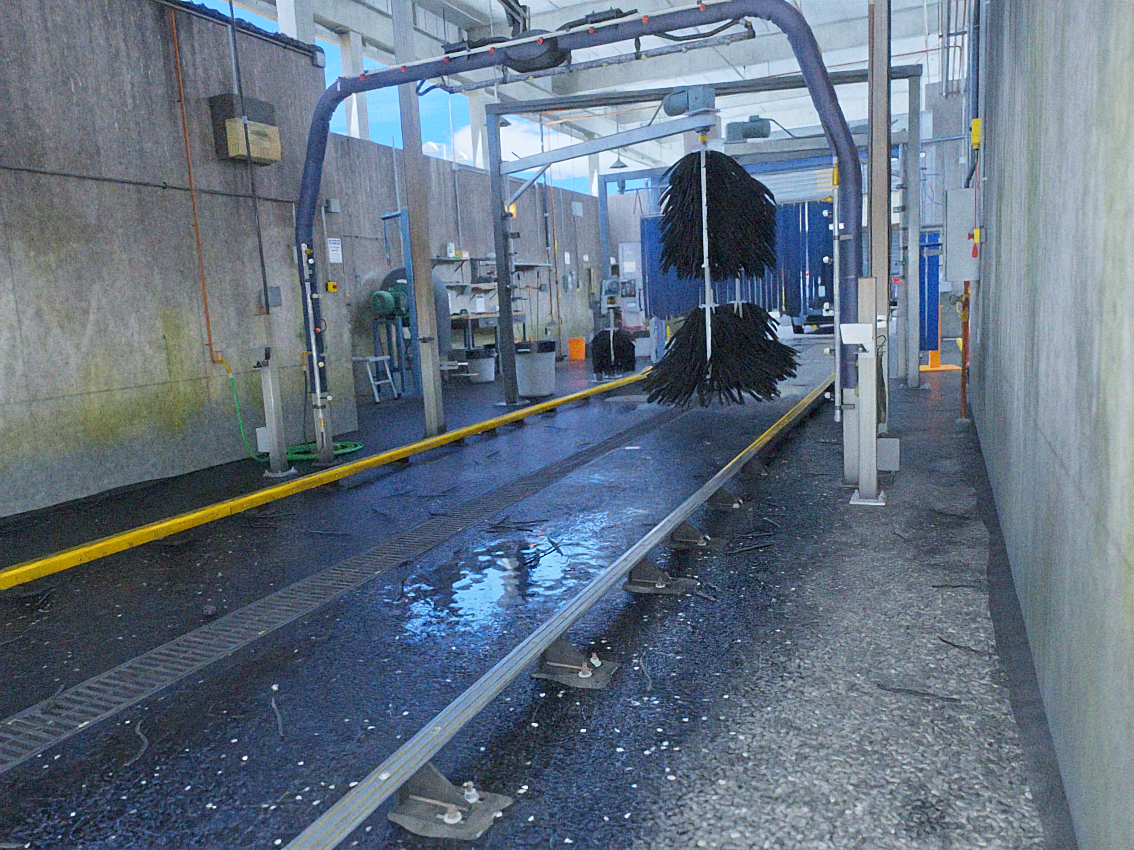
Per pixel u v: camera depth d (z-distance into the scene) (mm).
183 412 5479
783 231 9564
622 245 14557
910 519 3477
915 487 4013
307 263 5251
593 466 4968
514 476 4810
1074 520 1474
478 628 2567
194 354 5557
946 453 4758
